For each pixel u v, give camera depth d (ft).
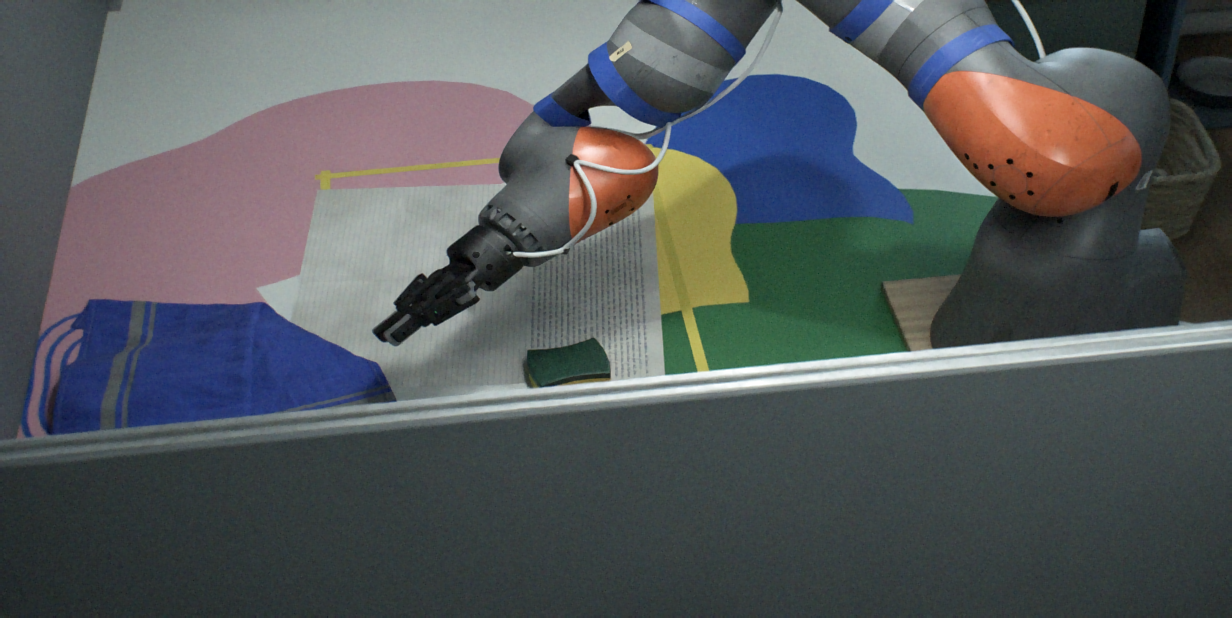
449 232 7.547
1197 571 4.108
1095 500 3.879
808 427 3.598
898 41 6.088
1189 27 14.085
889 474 3.731
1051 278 6.232
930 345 6.800
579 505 3.673
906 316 6.947
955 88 5.930
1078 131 5.747
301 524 3.604
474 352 6.893
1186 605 4.196
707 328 6.983
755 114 8.259
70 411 6.566
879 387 3.543
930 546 3.916
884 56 6.169
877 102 8.320
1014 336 6.405
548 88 8.491
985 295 6.439
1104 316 6.355
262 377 6.722
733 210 7.633
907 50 6.074
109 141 8.197
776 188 7.761
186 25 9.079
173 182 7.908
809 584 3.955
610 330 6.984
